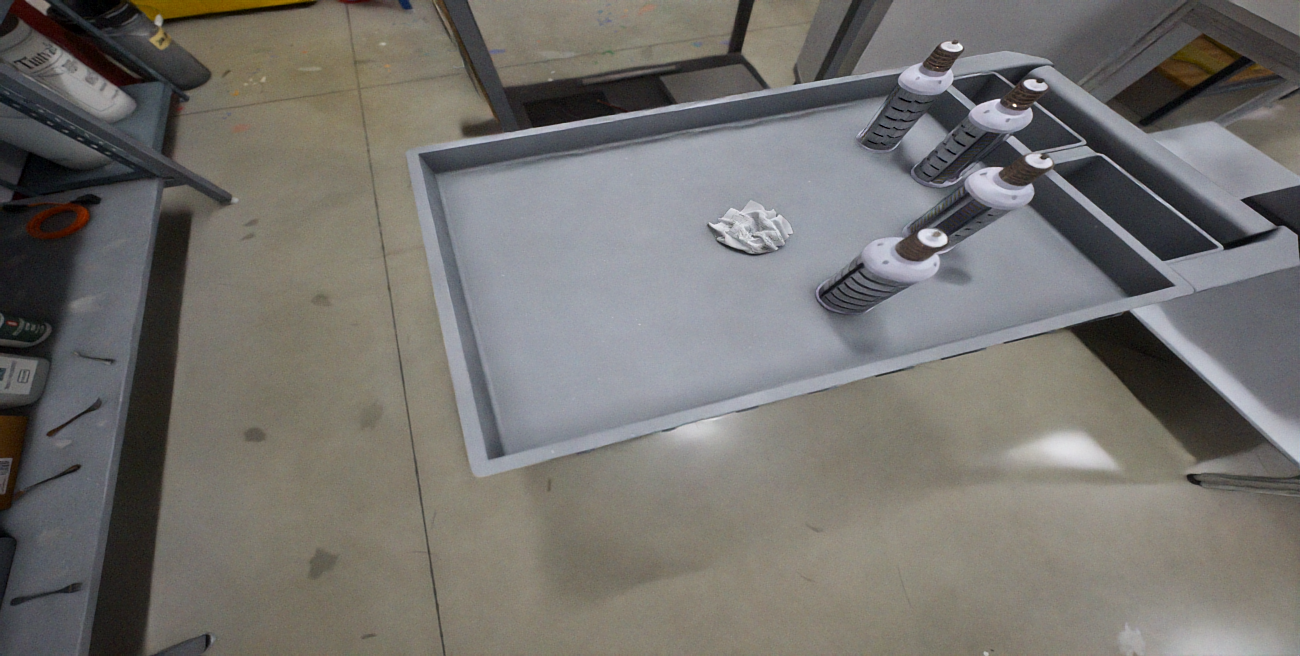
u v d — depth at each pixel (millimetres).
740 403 440
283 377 1297
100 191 1399
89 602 875
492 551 1080
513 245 599
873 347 526
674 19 2222
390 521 1111
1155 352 1339
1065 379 1297
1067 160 612
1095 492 1147
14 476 981
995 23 1172
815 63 1625
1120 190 612
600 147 692
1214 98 1925
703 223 618
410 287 1448
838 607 1025
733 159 680
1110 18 1158
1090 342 1355
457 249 596
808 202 638
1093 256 578
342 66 2029
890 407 1255
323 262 1496
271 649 986
